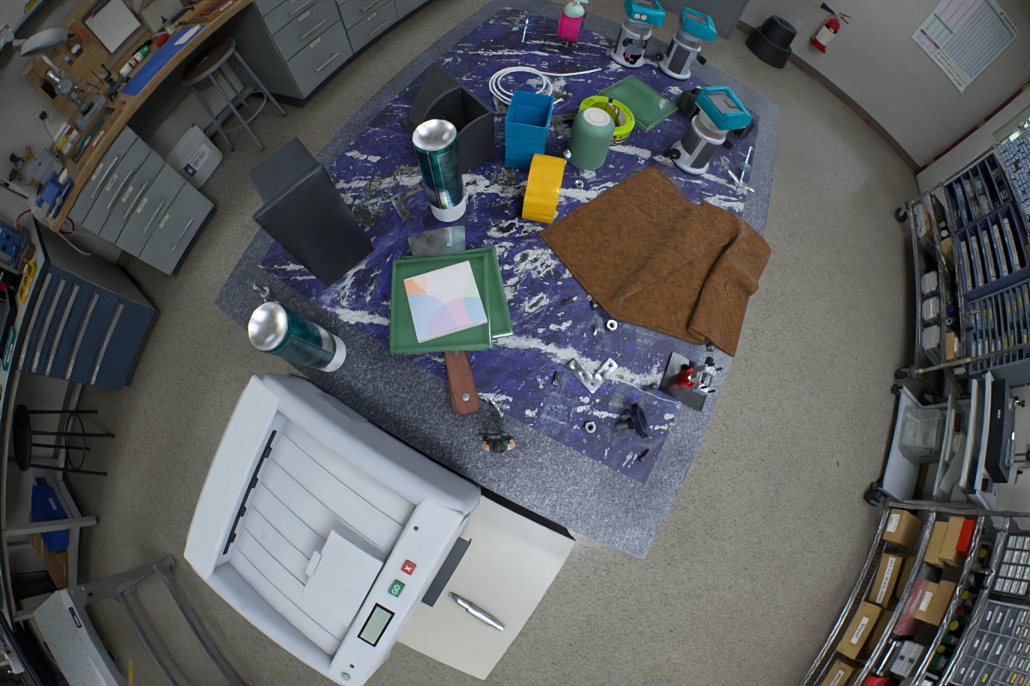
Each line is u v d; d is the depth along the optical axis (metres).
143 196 1.009
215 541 0.355
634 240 0.607
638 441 0.539
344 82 1.778
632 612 1.237
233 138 1.684
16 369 0.538
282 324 0.381
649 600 1.249
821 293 1.584
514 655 1.183
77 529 0.945
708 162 0.650
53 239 0.774
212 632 1.082
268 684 1.044
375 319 0.566
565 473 0.527
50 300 0.684
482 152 0.605
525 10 0.772
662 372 0.564
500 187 0.624
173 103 1.237
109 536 1.115
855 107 2.027
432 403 0.543
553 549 0.617
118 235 0.957
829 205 1.732
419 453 0.532
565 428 0.541
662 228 0.613
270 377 0.418
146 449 1.271
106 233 0.887
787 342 1.512
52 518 0.798
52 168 0.571
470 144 0.565
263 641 1.111
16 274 0.545
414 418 0.537
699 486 1.361
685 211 0.618
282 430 0.441
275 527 0.408
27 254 0.556
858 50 1.527
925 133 1.587
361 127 0.653
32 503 0.751
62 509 0.925
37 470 0.918
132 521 1.167
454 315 0.507
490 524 0.624
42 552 0.744
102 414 1.279
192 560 0.343
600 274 0.590
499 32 0.738
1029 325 0.524
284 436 0.441
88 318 0.910
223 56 1.038
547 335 0.570
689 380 0.525
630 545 0.505
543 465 0.529
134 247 1.075
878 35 1.251
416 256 0.554
